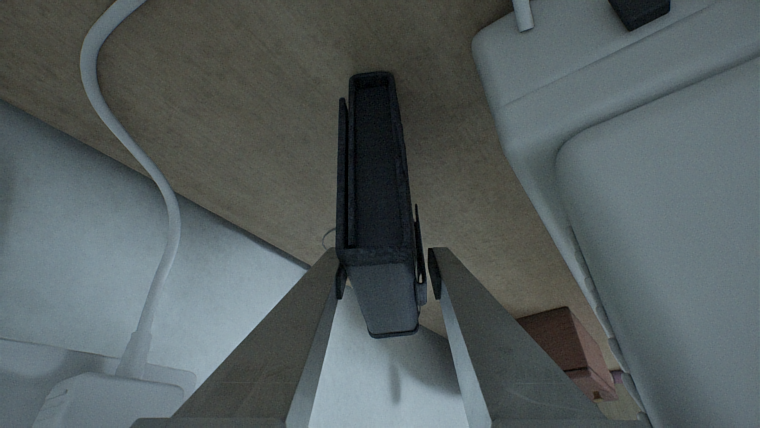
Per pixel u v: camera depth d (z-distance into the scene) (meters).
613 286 0.098
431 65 0.199
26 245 0.203
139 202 0.263
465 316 0.113
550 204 0.157
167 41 0.181
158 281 0.204
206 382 0.084
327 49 0.189
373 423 0.391
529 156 0.132
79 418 0.151
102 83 0.197
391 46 0.189
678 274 0.088
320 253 0.351
